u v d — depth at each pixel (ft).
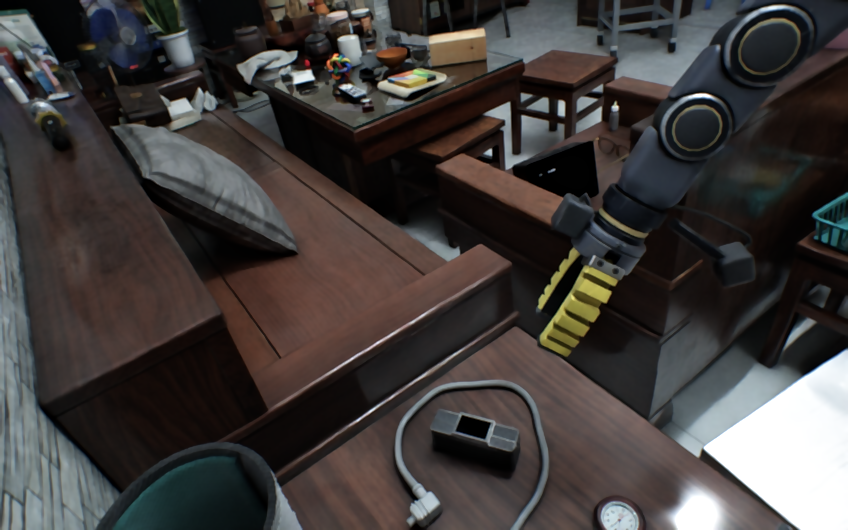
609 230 1.255
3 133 4.864
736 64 1.053
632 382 3.885
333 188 5.516
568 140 5.631
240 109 11.889
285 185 5.724
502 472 1.584
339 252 4.555
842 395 2.154
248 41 7.584
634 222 1.228
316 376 2.918
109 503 2.265
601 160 5.190
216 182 4.085
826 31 1.009
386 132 5.551
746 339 4.798
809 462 1.957
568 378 1.824
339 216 5.043
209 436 2.621
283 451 2.967
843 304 4.803
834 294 4.766
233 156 6.551
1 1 8.967
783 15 1.009
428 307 3.239
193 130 7.490
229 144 6.884
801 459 1.968
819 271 3.797
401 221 7.101
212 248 4.895
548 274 4.038
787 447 2.008
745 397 4.330
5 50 6.240
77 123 4.853
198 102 8.109
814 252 3.750
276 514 1.118
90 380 2.141
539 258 4.091
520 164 4.444
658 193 1.190
